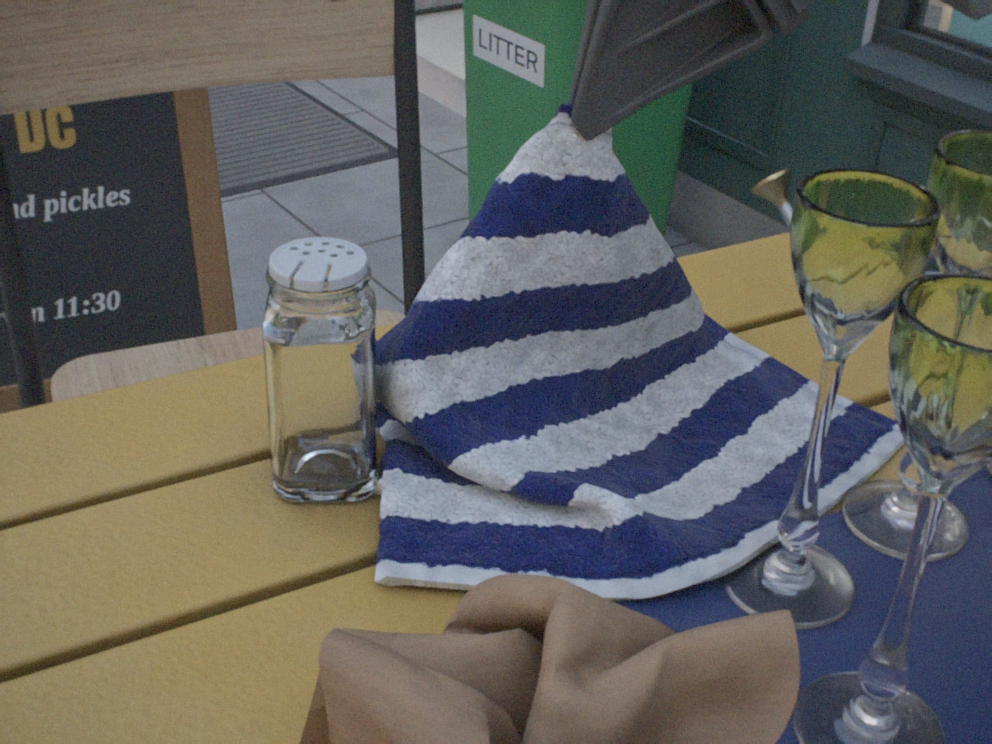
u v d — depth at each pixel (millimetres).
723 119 2270
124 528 520
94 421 584
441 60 3266
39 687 445
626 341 568
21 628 469
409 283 1226
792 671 379
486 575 495
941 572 515
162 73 1084
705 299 709
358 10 1112
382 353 547
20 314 1087
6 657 457
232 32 1090
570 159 498
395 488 525
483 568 497
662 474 558
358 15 1114
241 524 526
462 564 498
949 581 511
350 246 511
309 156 2675
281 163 2638
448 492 530
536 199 504
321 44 1118
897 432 597
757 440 583
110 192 1489
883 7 1946
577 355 556
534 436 543
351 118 2893
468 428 531
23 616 475
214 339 1164
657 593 489
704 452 575
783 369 632
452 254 514
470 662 385
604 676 373
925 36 1912
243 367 629
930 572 515
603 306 542
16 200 1450
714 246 2382
